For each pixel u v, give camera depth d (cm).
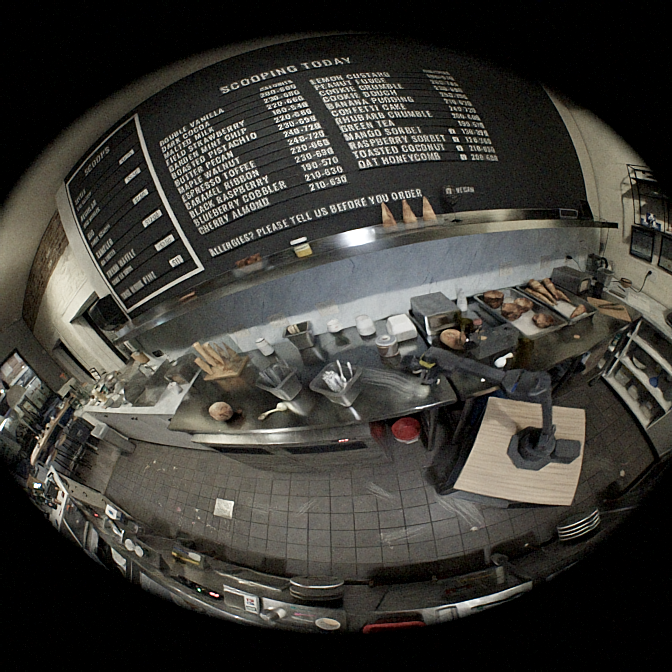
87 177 42.4
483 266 108.9
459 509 74.9
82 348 172.1
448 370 54.5
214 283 114.5
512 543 34.5
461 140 58.3
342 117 54.2
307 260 80.9
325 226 97.4
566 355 60.6
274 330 137.7
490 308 98.7
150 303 120.4
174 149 54.3
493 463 49.4
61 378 204.1
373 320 134.3
